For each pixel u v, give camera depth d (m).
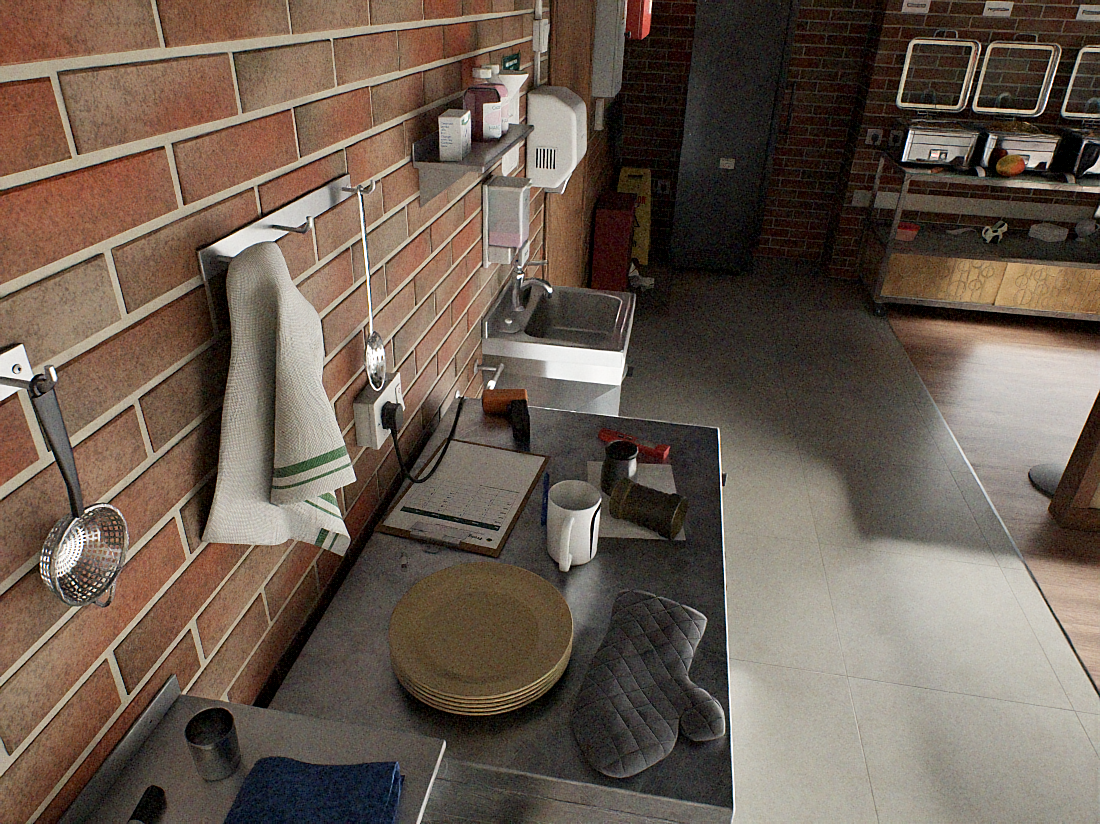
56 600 0.633
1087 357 4.166
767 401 3.583
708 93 4.608
